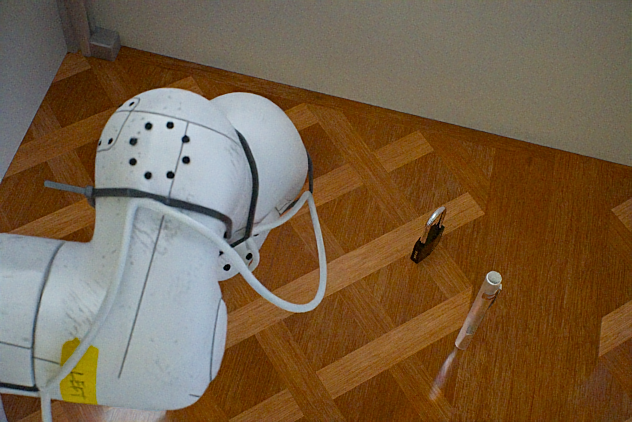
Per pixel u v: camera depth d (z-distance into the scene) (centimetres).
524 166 111.7
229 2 106.0
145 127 46.5
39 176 106.1
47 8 106.5
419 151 111.8
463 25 100.4
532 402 96.2
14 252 45.9
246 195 54.5
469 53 103.6
